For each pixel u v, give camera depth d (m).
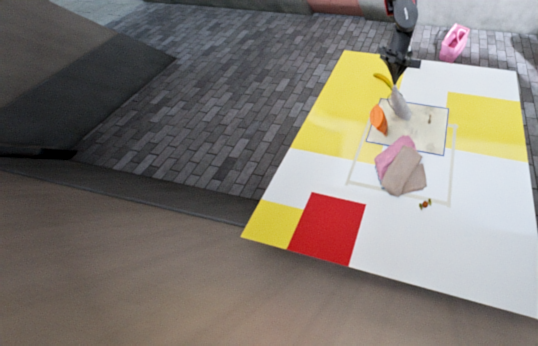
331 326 0.437
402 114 0.642
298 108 1.676
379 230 0.581
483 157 0.694
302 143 0.741
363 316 0.481
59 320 0.350
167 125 1.613
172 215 0.855
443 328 0.488
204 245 0.668
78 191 0.935
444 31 2.210
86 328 0.345
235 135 1.548
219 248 0.666
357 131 0.763
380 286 0.613
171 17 2.503
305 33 2.252
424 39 2.139
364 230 0.582
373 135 0.749
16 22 1.269
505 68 1.875
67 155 1.455
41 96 1.377
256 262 0.624
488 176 0.658
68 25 1.446
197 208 0.954
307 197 0.636
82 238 0.590
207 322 0.395
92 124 1.600
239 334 0.382
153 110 1.702
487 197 0.623
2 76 1.250
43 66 1.375
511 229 0.574
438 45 2.081
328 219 0.600
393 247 0.557
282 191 0.648
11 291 0.388
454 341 0.455
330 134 0.759
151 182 1.252
